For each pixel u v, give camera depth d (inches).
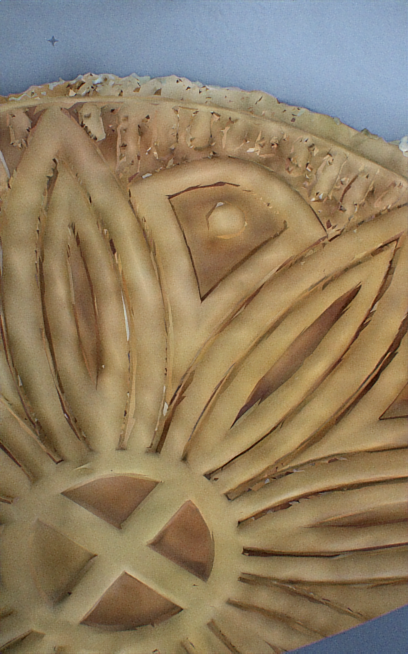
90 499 5.30
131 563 5.28
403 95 5.65
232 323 5.38
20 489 5.21
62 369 5.26
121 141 5.32
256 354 5.39
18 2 5.39
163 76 5.48
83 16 5.43
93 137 5.32
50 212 5.27
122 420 5.30
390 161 5.54
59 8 5.42
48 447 5.27
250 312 5.39
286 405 5.40
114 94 5.36
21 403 5.24
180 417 5.33
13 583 5.20
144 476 5.32
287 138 5.45
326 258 5.44
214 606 5.33
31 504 5.22
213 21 5.52
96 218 5.32
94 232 5.28
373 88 5.63
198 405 5.34
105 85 5.35
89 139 5.31
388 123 5.64
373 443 5.46
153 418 5.31
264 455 5.38
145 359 5.31
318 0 5.60
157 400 5.32
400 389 5.50
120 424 5.30
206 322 5.35
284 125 5.43
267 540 5.37
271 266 5.40
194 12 5.51
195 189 5.39
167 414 5.36
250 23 5.55
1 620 5.20
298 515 5.39
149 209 5.32
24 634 5.23
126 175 5.32
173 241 5.33
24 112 5.27
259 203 5.44
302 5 5.59
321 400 5.42
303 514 5.40
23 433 5.23
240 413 5.40
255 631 5.36
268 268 5.40
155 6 5.48
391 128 5.64
